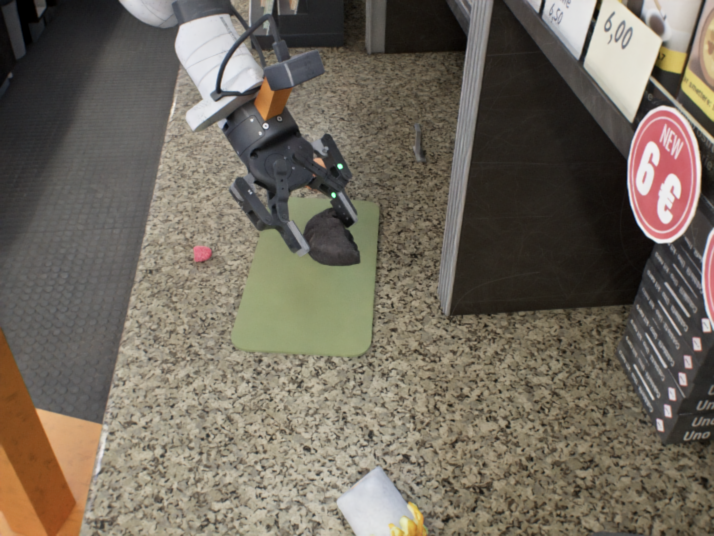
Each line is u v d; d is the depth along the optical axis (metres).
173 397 0.761
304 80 0.655
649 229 0.385
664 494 0.675
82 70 3.308
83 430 1.701
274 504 0.663
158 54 3.463
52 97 3.090
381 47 1.488
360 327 0.841
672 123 0.357
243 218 1.020
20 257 2.229
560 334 0.842
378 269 0.932
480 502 0.667
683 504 0.667
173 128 1.224
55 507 1.467
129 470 0.690
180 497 0.668
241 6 1.692
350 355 0.806
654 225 0.380
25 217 2.396
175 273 0.922
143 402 0.756
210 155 1.156
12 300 2.074
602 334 0.843
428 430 0.730
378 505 0.594
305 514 0.655
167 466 0.694
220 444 0.715
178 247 0.965
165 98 3.098
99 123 2.913
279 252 0.952
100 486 0.676
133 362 0.800
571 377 0.790
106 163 2.672
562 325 0.854
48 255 2.239
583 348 0.825
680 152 0.351
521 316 0.865
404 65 1.442
